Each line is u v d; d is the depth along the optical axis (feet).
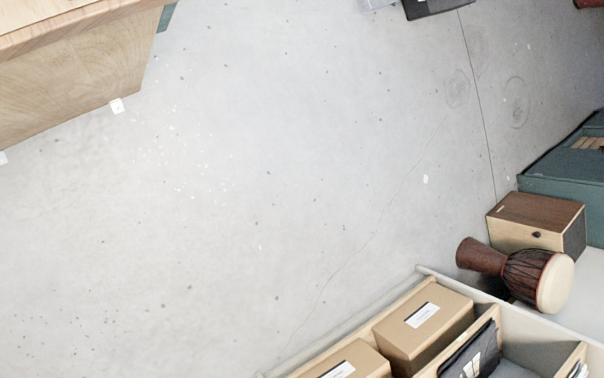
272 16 4.102
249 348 4.573
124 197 3.676
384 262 5.378
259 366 4.678
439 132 5.533
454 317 4.430
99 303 3.682
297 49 4.300
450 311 4.526
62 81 1.611
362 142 4.898
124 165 3.634
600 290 4.772
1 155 3.068
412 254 5.623
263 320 4.606
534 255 4.843
